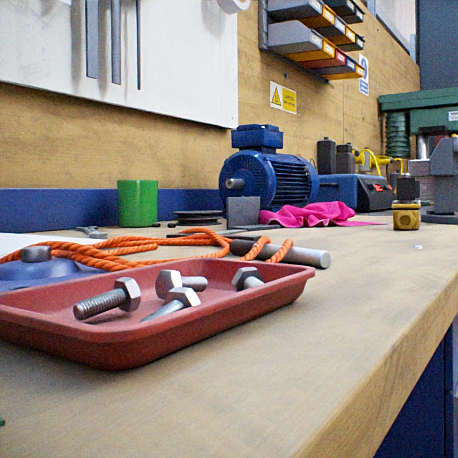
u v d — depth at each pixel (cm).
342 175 146.4
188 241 58.2
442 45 394.2
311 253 40.1
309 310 25.9
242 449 12.0
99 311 23.2
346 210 97.9
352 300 28.2
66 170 89.8
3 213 76.2
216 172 132.9
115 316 24.6
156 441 12.4
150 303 27.5
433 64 397.7
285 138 170.9
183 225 93.3
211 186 130.8
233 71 135.2
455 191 94.3
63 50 85.8
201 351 19.4
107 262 33.3
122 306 24.7
